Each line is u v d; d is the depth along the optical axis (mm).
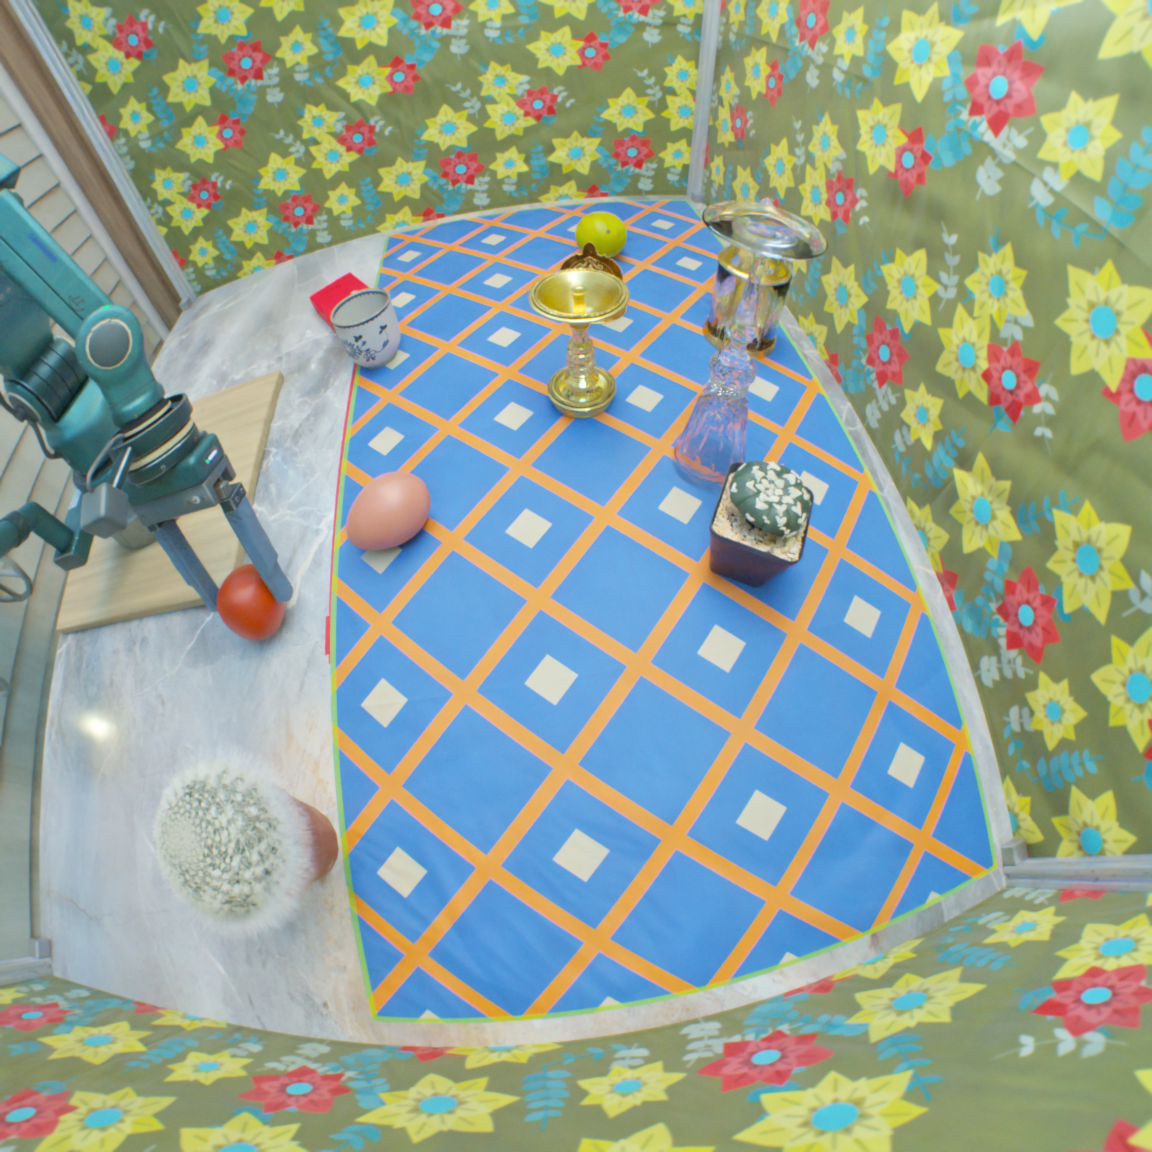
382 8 369
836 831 324
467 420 496
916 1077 123
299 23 352
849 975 262
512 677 385
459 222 703
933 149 251
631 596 411
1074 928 168
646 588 414
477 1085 202
